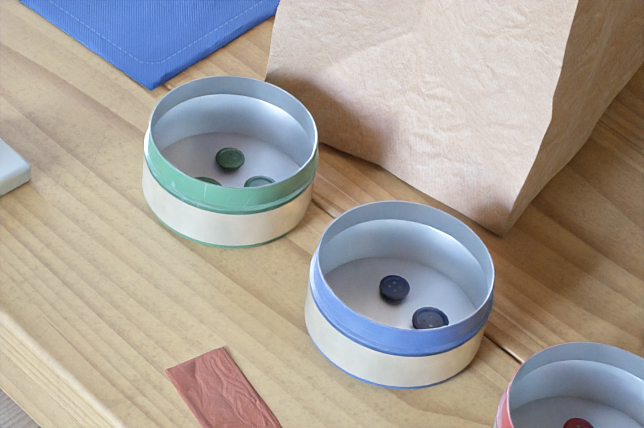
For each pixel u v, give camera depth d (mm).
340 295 817
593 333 822
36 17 941
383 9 835
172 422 753
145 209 845
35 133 874
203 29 948
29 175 844
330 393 776
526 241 862
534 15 774
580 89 823
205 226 821
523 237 864
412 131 871
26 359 786
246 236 826
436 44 830
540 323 823
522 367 748
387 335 757
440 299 823
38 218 831
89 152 869
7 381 916
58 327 783
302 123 858
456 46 818
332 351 780
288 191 821
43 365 776
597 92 901
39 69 910
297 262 832
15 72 906
